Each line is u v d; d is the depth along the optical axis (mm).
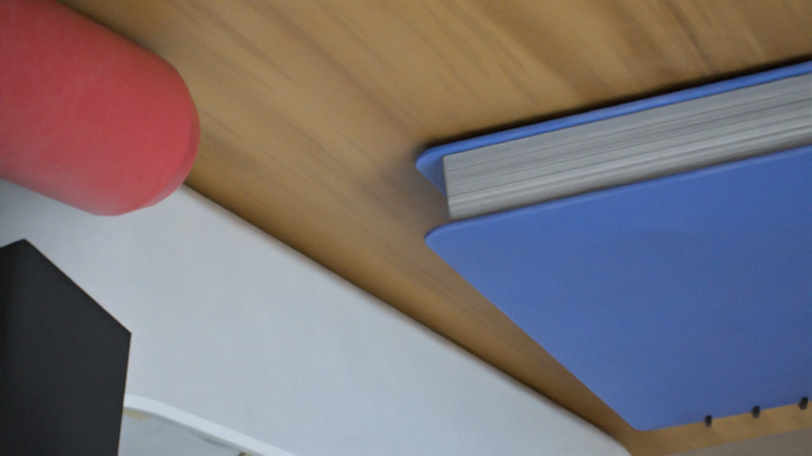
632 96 256
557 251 269
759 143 249
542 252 269
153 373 231
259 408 254
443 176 267
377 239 293
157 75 217
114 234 235
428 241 259
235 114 247
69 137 206
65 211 233
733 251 277
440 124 257
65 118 204
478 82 246
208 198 271
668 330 308
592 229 262
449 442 314
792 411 416
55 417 81
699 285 290
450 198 258
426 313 328
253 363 257
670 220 263
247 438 249
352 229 288
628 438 421
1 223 232
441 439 311
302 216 281
